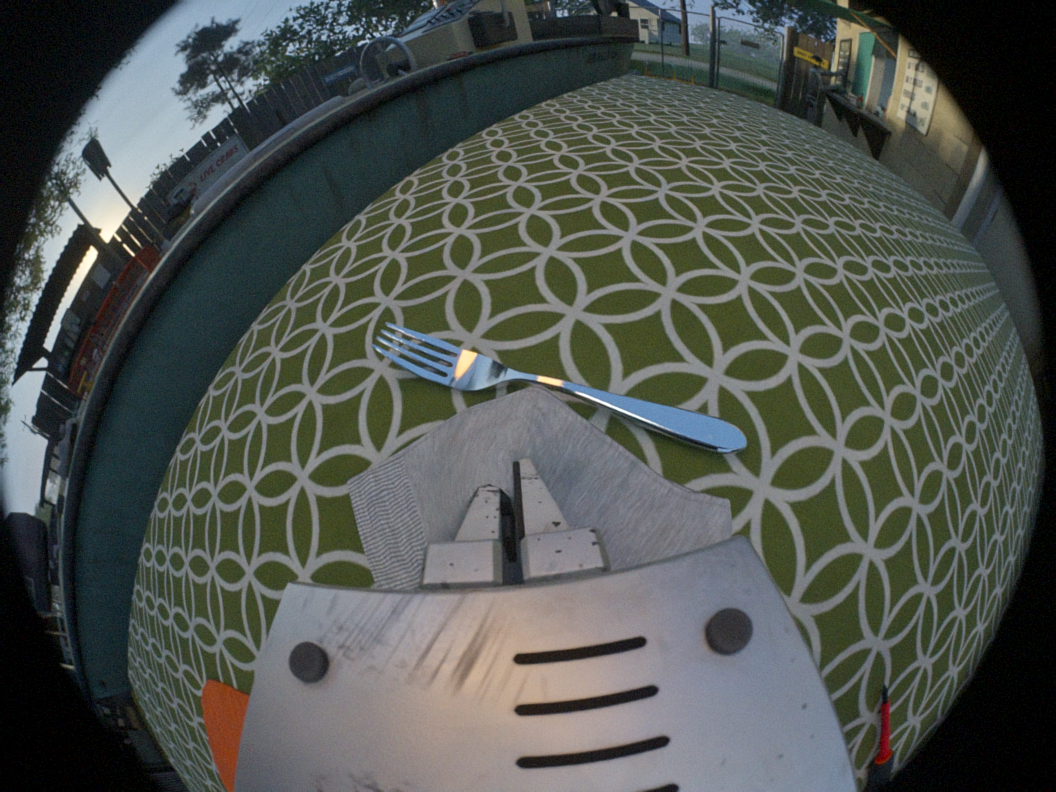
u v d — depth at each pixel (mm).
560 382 146
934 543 63
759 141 279
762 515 114
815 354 139
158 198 1412
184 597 139
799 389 134
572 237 212
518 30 722
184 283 325
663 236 199
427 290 214
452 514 100
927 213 180
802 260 171
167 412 389
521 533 69
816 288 158
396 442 165
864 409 117
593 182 246
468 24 580
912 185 486
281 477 170
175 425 420
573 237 212
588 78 962
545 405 122
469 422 127
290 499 162
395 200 304
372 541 141
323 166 452
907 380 112
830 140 307
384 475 155
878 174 241
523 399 122
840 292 152
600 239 207
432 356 176
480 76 574
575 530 58
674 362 156
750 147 267
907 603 58
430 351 175
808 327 147
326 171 467
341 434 175
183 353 387
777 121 339
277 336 238
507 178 275
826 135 323
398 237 259
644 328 168
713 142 276
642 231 205
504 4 506
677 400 147
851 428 116
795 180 224
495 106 717
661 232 201
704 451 133
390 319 209
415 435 165
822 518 104
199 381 453
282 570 142
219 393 229
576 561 52
